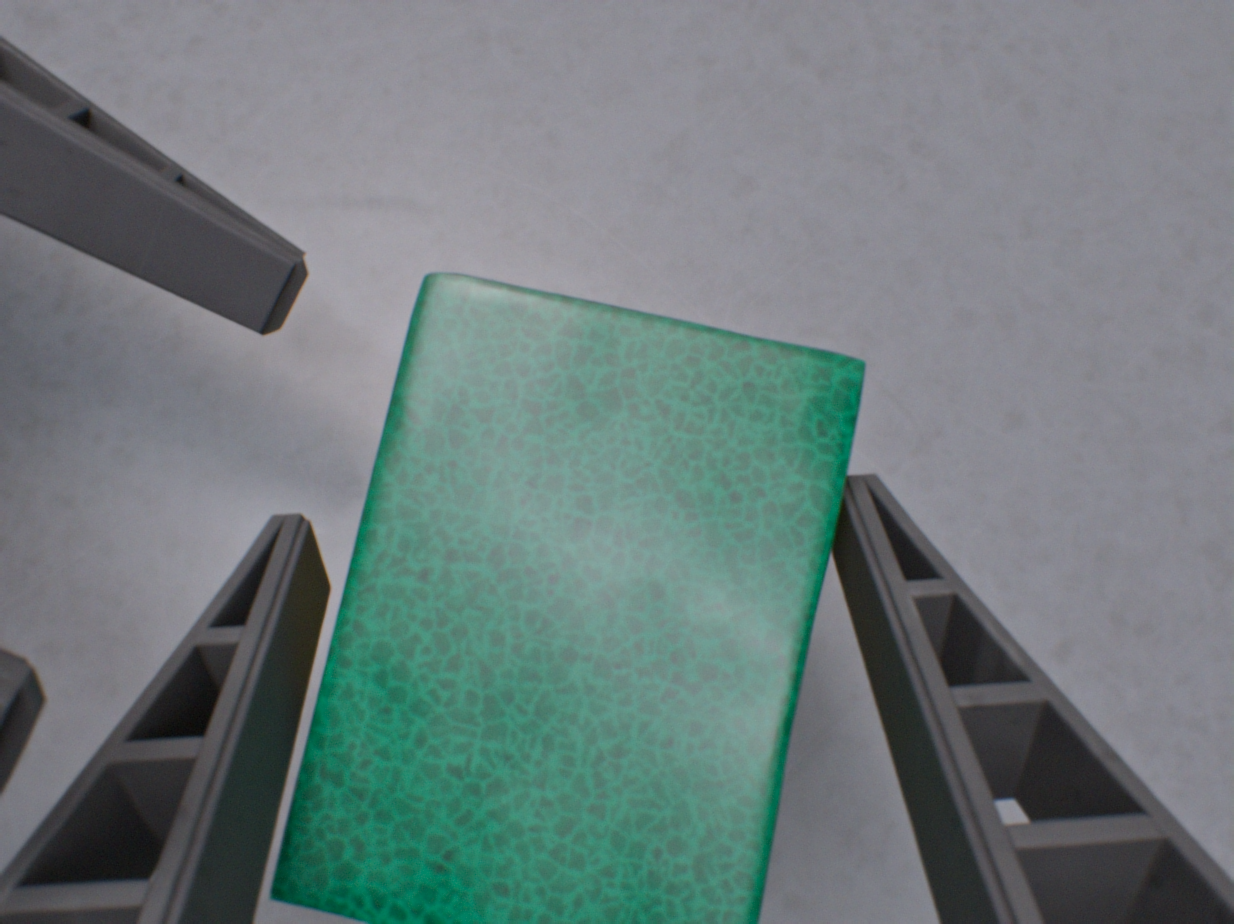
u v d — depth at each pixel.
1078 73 0.239
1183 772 0.197
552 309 0.126
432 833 0.119
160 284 0.151
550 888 0.118
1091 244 0.227
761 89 0.236
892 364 0.218
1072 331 0.221
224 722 0.104
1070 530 0.209
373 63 0.236
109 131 0.150
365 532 0.123
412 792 0.119
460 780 0.119
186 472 0.209
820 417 0.124
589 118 0.233
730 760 0.119
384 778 0.119
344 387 0.214
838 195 0.229
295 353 0.216
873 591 0.118
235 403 0.213
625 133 0.232
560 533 0.123
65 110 0.144
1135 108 0.237
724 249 0.225
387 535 0.123
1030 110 0.236
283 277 0.152
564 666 0.121
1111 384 0.218
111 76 0.234
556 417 0.124
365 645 0.122
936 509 0.210
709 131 0.233
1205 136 0.235
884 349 0.219
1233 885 0.083
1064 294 0.224
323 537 0.206
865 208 0.228
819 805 0.194
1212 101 0.238
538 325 0.126
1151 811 0.089
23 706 0.071
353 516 0.207
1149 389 0.218
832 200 0.229
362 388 0.214
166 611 0.201
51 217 0.145
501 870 0.118
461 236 0.224
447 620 0.122
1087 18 0.244
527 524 0.123
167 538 0.205
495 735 0.120
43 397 0.212
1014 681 0.105
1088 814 0.098
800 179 0.230
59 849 0.095
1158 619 0.205
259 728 0.109
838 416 0.124
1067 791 0.100
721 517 0.122
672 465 0.123
